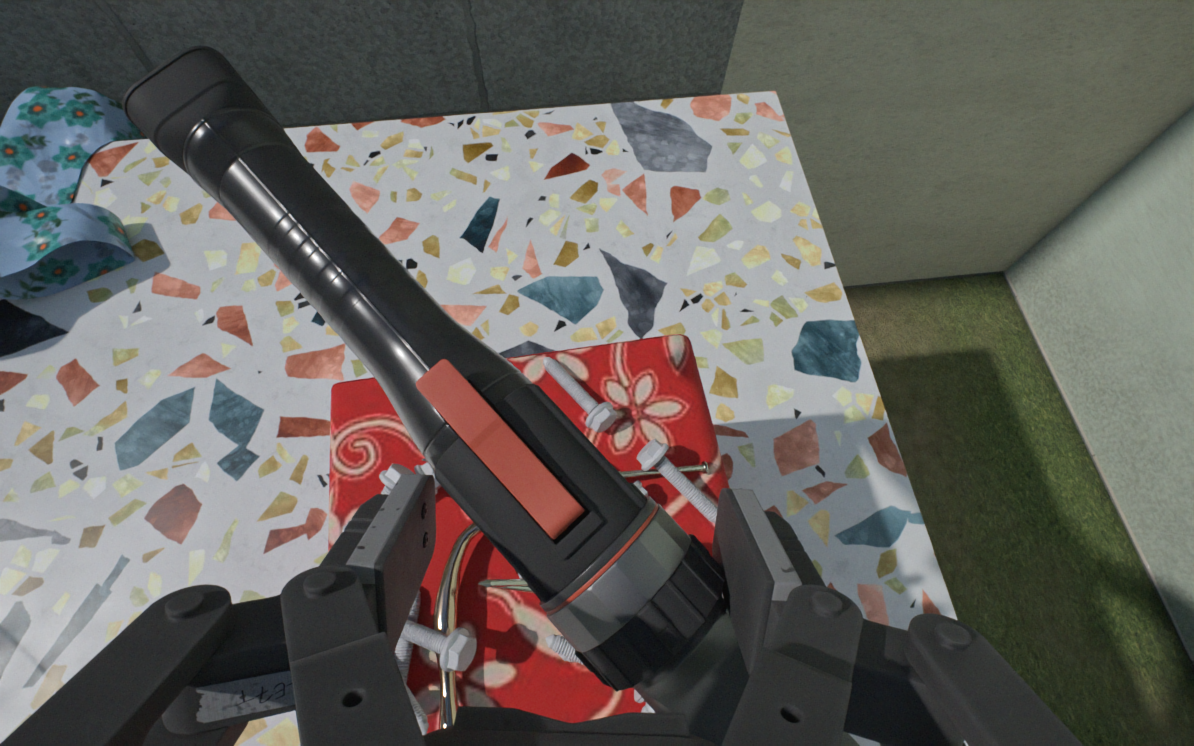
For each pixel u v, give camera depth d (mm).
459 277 549
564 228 573
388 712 70
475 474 127
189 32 699
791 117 928
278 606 100
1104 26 842
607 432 308
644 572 122
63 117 601
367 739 67
